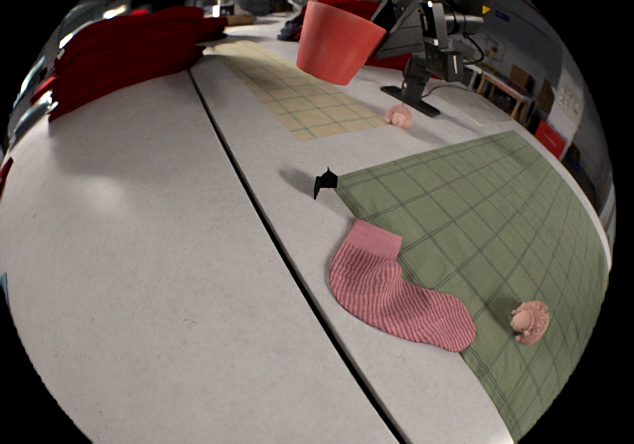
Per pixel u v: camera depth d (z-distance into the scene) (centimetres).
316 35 25.2
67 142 44.4
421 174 43.0
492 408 16.8
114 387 16.3
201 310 24.3
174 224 31.3
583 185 275.9
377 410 84.5
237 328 23.6
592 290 25.4
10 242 22.2
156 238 29.5
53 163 38.6
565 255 32.7
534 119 440.7
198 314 24.0
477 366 21.0
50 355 14.7
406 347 23.2
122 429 13.0
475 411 17.1
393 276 25.9
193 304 24.6
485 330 24.0
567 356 17.4
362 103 61.3
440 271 29.7
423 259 30.8
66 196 32.5
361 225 33.1
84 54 49.6
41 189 32.9
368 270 28.6
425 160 46.3
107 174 36.9
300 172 40.1
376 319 24.8
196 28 72.1
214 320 23.8
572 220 41.2
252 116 51.6
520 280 28.9
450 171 45.0
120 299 23.3
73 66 48.0
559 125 234.7
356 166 42.5
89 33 43.6
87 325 20.0
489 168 48.5
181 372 19.6
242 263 28.6
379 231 32.7
